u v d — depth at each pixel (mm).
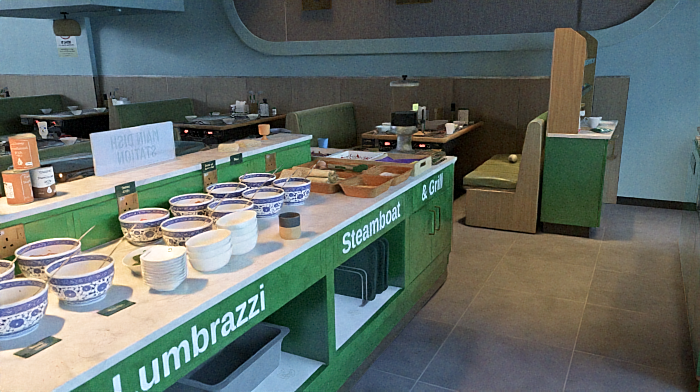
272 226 2188
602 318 3149
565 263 3949
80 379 1208
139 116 6745
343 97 6467
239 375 1992
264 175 2678
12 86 9080
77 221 1918
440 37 5739
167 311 1484
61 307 1526
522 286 3582
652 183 5220
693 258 2986
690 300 2919
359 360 2584
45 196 1865
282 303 1908
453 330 3039
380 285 2900
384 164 3059
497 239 4468
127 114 6596
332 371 2298
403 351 2838
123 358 1305
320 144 3695
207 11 7102
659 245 4272
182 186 2339
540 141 4370
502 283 3633
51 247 1774
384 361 2750
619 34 5006
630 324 3079
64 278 1475
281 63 6773
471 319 3159
